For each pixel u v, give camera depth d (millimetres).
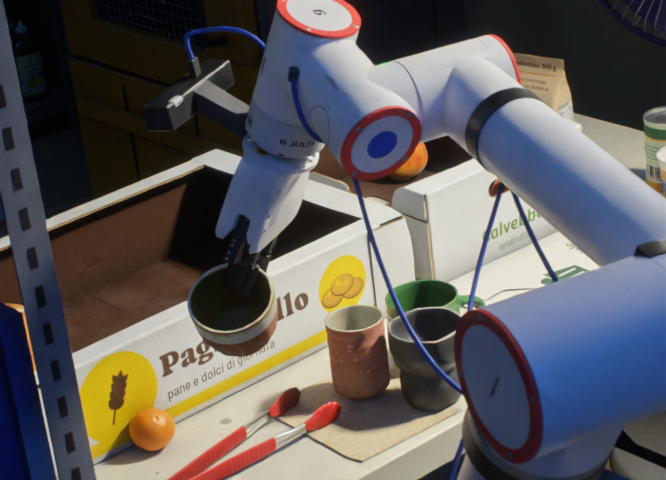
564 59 3779
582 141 1523
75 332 2397
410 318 2130
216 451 2050
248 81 3597
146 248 2554
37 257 1616
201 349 2147
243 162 1746
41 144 5231
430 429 2075
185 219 2588
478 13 3932
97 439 2077
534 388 1260
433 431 2071
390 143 1618
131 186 2504
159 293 2478
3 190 1576
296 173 1749
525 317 1285
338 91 1613
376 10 3736
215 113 1772
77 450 1699
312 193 2412
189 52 1789
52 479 1758
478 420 1355
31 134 5317
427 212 2354
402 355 2070
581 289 1311
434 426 2080
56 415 1673
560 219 1494
